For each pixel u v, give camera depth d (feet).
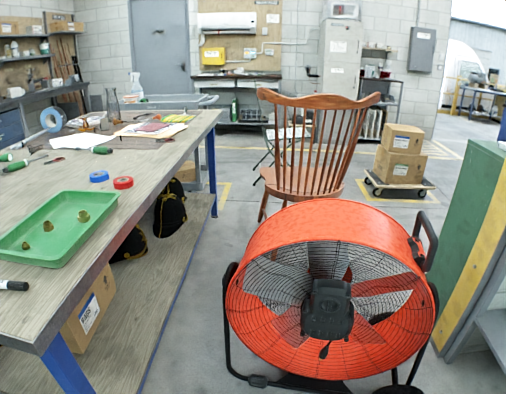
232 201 8.200
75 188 2.824
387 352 3.117
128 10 13.069
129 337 3.401
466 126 18.666
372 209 2.930
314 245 2.844
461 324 3.364
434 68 13.068
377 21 12.462
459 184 3.824
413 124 14.412
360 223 2.627
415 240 2.759
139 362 3.091
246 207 7.899
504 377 3.196
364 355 3.327
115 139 4.410
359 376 3.098
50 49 11.825
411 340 2.642
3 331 1.242
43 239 1.988
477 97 21.731
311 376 3.286
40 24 10.899
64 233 2.074
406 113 14.212
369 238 2.430
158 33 13.553
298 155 11.750
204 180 7.986
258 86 12.813
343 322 2.667
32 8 10.283
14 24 8.879
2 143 7.800
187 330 4.328
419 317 2.895
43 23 11.103
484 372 3.342
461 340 3.331
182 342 4.120
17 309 1.388
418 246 2.648
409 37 12.593
